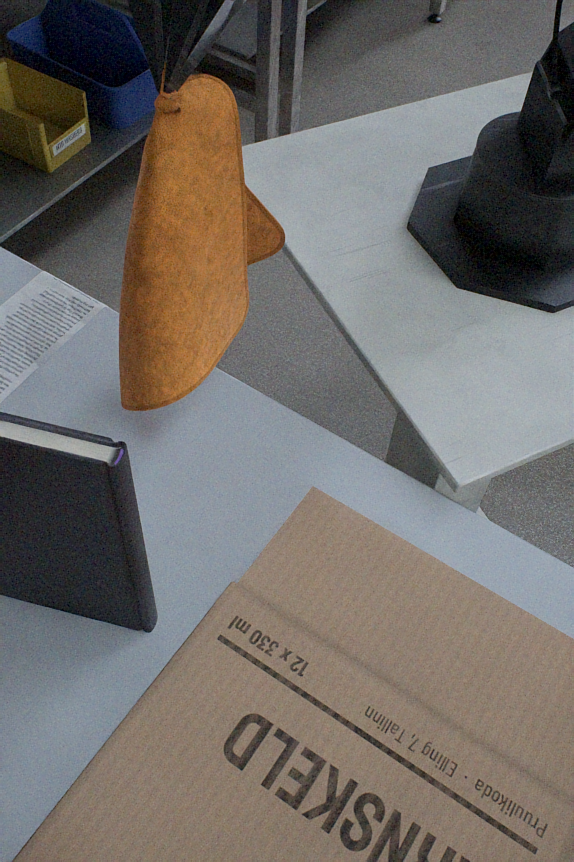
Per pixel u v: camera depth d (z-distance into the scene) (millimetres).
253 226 572
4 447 405
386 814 492
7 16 2170
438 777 506
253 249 592
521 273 735
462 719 528
